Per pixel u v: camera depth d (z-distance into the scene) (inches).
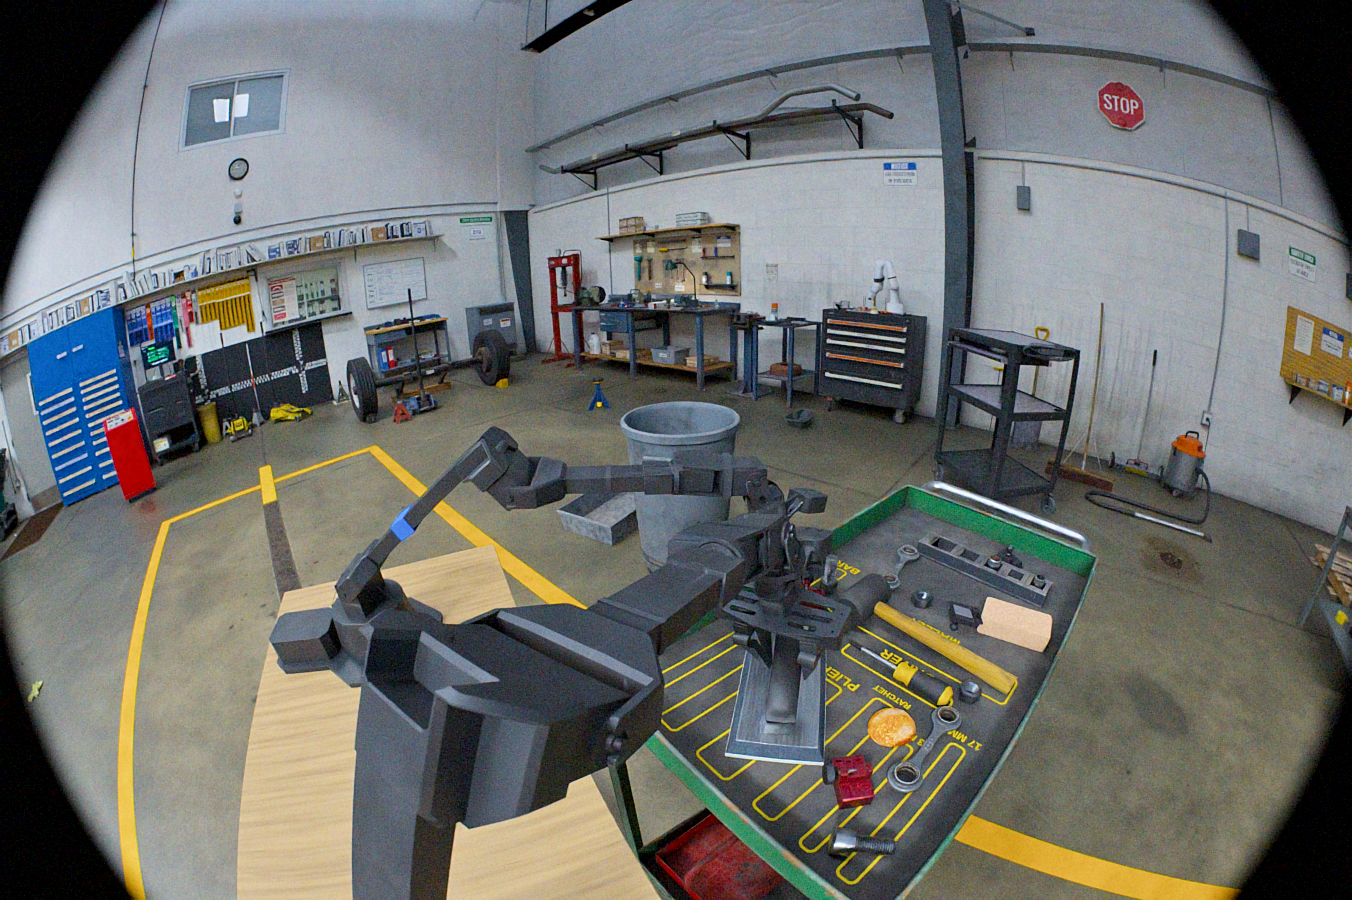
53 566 66.46
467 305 300.19
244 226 175.66
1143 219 99.40
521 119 277.96
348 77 185.23
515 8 236.57
